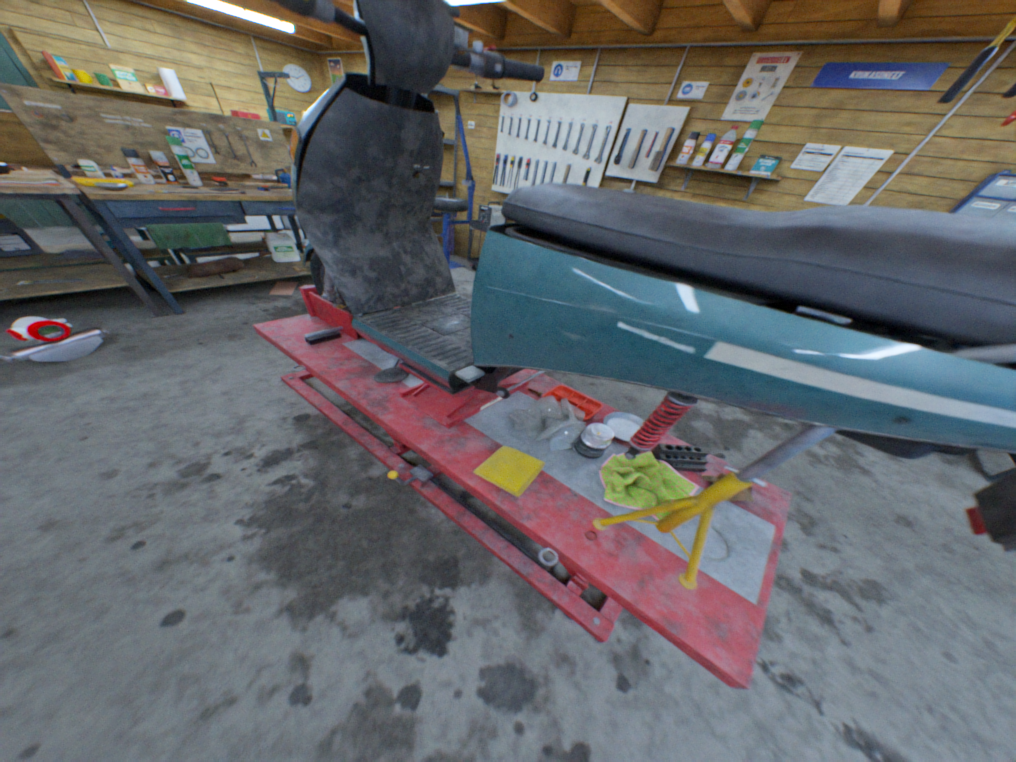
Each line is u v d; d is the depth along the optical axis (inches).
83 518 41.64
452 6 22.77
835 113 70.05
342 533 44.05
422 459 55.89
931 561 51.63
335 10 20.04
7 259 78.63
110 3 105.55
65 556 38.03
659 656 37.11
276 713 30.00
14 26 97.91
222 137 81.92
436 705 31.70
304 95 150.58
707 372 16.23
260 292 101.08
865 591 46.30
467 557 43.47
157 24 113.64
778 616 42.16
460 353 33.64
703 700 34.43
